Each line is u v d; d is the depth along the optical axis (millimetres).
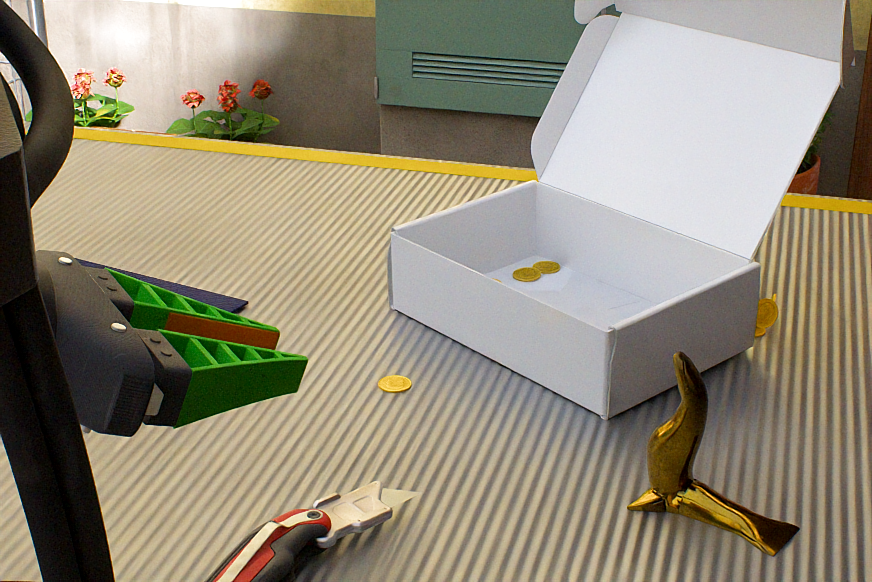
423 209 1190
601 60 1052
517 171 1283
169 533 734
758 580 699
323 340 951
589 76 1053
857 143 3179
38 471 202
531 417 853
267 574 665
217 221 1160
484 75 3070
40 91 225
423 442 824
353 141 3531
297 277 1052
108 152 1329
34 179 199
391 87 3140
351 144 3536
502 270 1055
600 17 1051
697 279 954
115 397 508
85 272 572
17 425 197
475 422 847
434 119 3180
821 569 708
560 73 3024
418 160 1311
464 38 3047
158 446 818
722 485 782
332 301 1011
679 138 981
